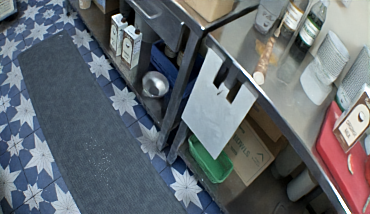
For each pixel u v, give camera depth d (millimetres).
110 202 1071
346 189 475
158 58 1285
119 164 1194
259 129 938
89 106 1334
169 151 1188
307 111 632
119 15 1240
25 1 1742
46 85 1329
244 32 763
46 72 1381
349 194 466
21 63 1363
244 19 818
